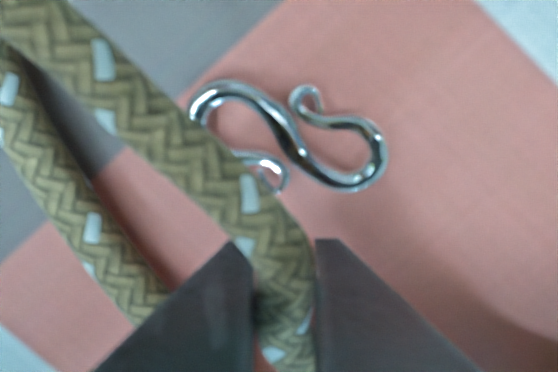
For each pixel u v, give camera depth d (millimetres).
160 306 124
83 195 146
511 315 156
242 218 121
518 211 151
